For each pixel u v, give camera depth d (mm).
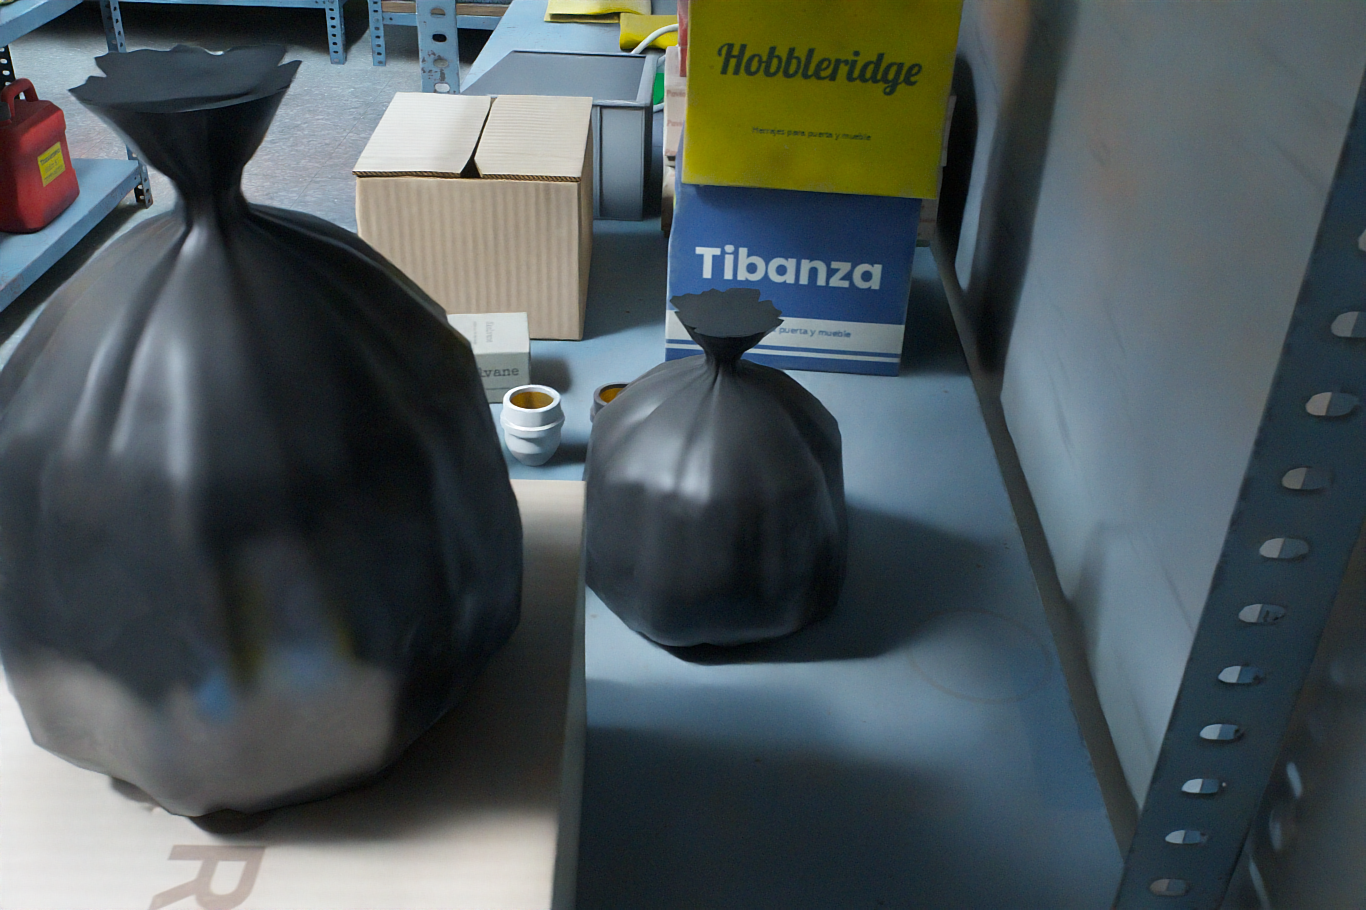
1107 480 710
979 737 648
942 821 601
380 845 398
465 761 429
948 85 840
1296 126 498
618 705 659
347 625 354
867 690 675
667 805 604
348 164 3248
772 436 655
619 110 1144
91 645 355
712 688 672
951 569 765
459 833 403
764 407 661
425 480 358
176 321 348
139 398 346
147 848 394
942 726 654
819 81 847
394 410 359
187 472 334
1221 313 563
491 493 404
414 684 389
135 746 367
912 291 1090
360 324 370
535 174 928
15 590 361
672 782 616
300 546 341
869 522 803
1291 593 405
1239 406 539
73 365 351
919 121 854
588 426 888
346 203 3031
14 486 352
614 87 1283
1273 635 414
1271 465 382
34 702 379
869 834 593
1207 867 469
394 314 389
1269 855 490
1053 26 870
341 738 376
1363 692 428
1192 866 469
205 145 337
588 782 614
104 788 413
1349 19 459
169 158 342
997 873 576
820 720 655
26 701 380
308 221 393
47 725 383
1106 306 726
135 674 353
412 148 964
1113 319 713
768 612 663
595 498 670
